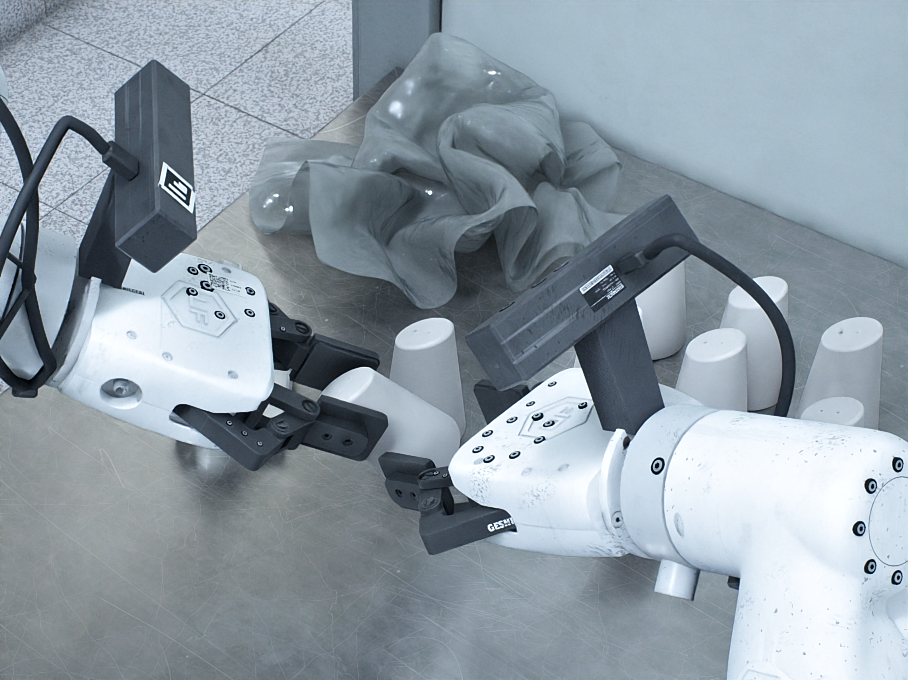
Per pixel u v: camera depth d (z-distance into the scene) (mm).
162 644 1214
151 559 1259
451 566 1260
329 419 1157
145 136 1065
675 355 1392
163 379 1100
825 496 939
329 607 1236
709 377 1285
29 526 1276
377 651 1213
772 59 1433
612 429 1050
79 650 1210
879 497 944
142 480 1304
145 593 1240
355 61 1653
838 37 1393
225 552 1264
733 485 977
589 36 1511
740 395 1300
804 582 947
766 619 960
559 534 1060
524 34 1544
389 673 1202
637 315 1029
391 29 1595
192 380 1103
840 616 942
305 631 1223
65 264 1097
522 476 1063
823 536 939
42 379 1109
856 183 1451
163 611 1231
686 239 988
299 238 1469
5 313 1083
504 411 1192
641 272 1028
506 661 1210
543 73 1555
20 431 1332
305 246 1463
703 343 1295
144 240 1026
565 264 1025
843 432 962
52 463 1313
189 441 1128
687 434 1014
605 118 1545
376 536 1275
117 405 1113
